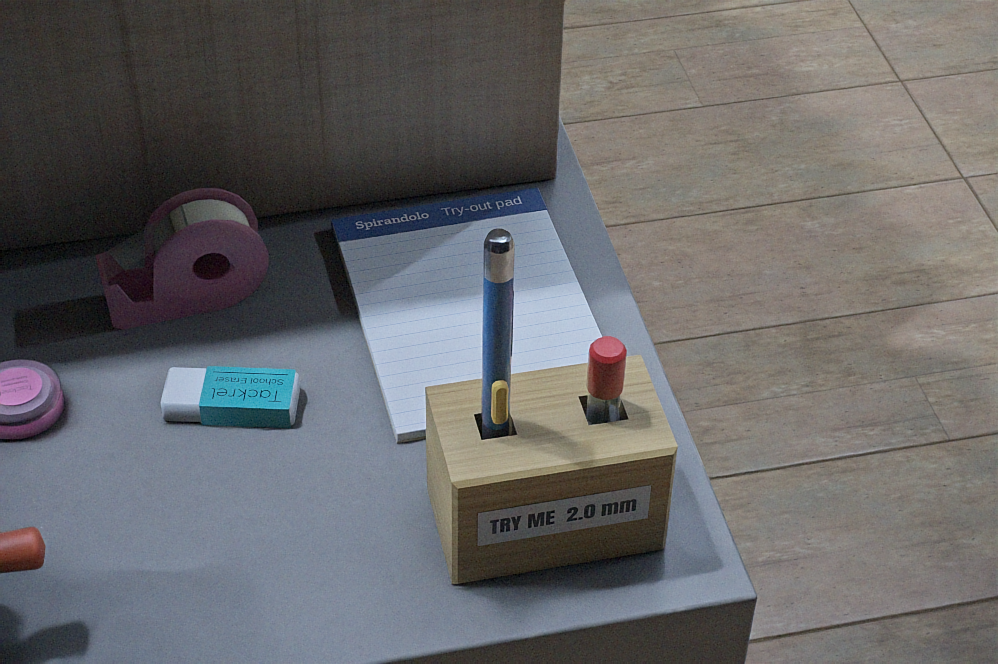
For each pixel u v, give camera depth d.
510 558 0.727
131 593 0.728
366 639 0.713
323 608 0.724
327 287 0.860
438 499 0.737
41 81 0.814
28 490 0.766
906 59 1.975
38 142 0.836
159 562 0.739
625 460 0.702
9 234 0.869
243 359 0.825
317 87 0.849
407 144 0.884
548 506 0.710
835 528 1.494
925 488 1.527
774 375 1.622
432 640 0.713
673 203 1.793
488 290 0.657
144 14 0.802
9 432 0.782
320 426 0.795
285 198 0.891
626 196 1.800
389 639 0.713
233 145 0.862
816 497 1.518
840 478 1.534
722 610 0.732
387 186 0.900
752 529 1.492
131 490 0.767
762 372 1.624
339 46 0.836
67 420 0.796
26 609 0.721
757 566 1.464
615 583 0.735
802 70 1.958
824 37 2.003
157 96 0.833
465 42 0.850
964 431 1.575
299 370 0.820
